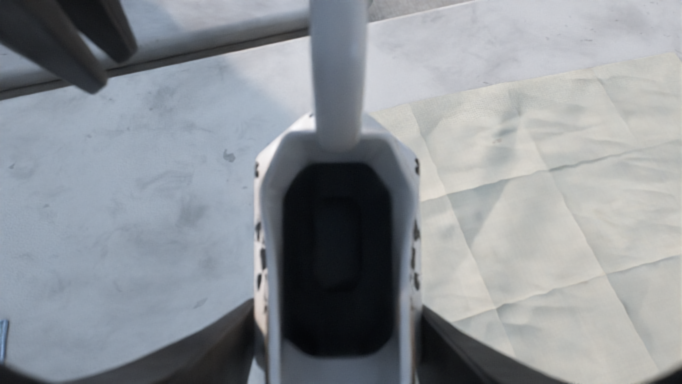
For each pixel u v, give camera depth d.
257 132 0.355
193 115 0.359
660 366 0.288
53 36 0.086
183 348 0.094
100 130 0.350
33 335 0.284
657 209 0.336
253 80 0.376
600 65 0.396
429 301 0.301
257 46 0.436
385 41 0.400
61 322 0.288
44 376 0.274
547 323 0.297
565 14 0.422
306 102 0.369
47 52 0.094
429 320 0.123
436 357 0.114
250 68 0.382
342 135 0.084
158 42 0.393
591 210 0.334
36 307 0.292
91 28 0.104
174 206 0.325
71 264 0.304
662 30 0.417
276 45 0.394
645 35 0.414
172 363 0.085
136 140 0.348
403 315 0.093
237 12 0.409
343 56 0.067
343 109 0.075
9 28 0.091
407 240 0.107
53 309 0.291
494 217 0.329
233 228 0.319
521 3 0.426
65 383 0.069
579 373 0.285
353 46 0.067
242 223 0.321
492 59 0.395
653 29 0.417
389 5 1.443
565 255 0.318
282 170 0.107
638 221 0.332
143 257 0.308
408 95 0.375
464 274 0.309
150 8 0.407
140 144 0.346
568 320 0.299
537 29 0.413
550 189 0.340
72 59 0.093
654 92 0.384
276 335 0.089
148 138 0.349
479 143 0.356
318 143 0.093
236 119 0.359
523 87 0.382
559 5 0.427
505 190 0.339
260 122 0.359
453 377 0.100
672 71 0.395
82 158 0.339
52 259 0.305
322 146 0.093
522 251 0.319
